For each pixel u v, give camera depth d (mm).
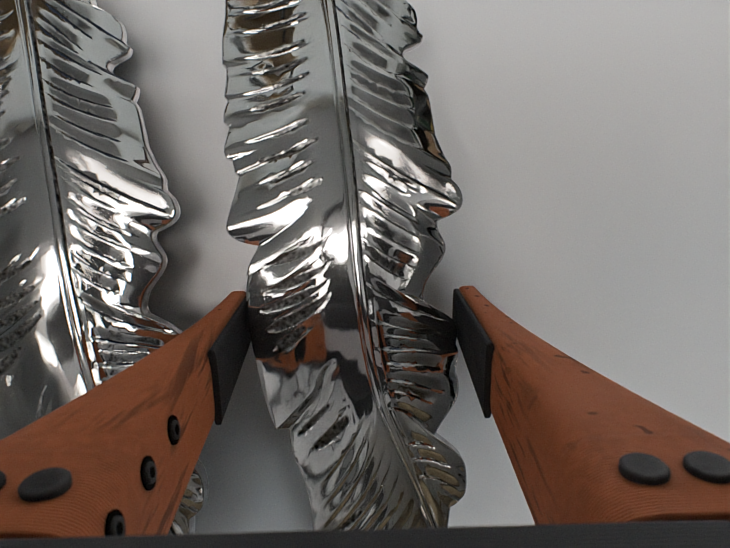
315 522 118
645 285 137
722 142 136
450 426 137
